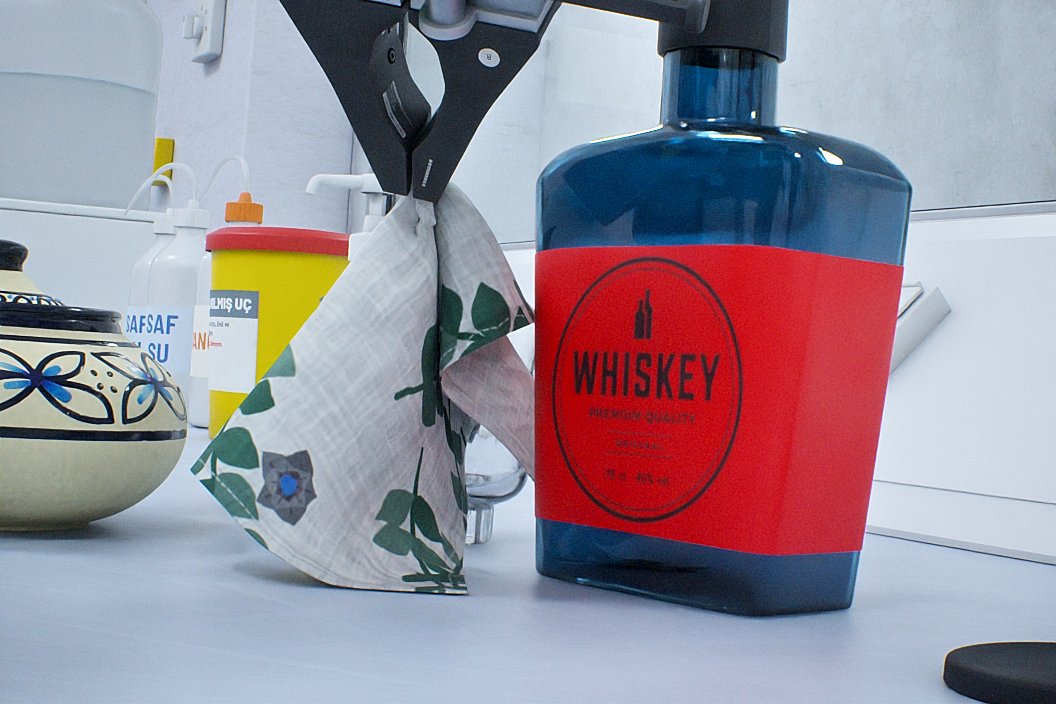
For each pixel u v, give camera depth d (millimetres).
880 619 506
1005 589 600
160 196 2617
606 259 546
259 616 441
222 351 1250
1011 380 838
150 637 396
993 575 645
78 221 1801
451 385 570
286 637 411
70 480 567
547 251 570
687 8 479
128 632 400
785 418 489
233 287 1243
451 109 525
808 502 498
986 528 744
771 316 491
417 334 548
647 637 448
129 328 1661
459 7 486
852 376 503
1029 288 909
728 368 502
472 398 578
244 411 523
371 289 540
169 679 347
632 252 537
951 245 1020
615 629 459
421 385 553
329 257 1241
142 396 589
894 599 557
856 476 511
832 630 479
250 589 490
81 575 491
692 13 479
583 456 549
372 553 533
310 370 526
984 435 810
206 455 519
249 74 2239
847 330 498
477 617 466
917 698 377
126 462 582
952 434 830
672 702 359
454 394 571
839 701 369
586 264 554
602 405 544
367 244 549
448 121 528
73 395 564
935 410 861
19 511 570
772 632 469
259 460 513
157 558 544
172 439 606
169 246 1551
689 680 387
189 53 2526
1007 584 616
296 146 2270
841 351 498
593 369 548
